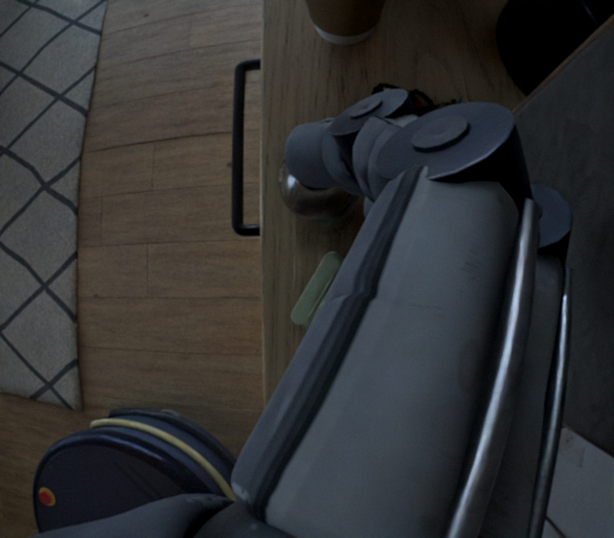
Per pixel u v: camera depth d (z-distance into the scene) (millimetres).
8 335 939
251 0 880
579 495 446
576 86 100
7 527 953
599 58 86
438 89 220
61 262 916
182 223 886
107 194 913
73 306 907
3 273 944
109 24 933
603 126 92
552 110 118
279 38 233
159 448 646
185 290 882
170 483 608
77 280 918
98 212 915
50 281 920
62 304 913
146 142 904
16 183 945
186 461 673
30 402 938
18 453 945
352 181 54
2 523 956
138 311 896
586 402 119
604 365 108
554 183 129
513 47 198
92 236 916
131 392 896
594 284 112
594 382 114
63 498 638
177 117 895
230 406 865
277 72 233
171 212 890
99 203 916
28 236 934
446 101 220
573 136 109
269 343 230
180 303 883
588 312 117
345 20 191
